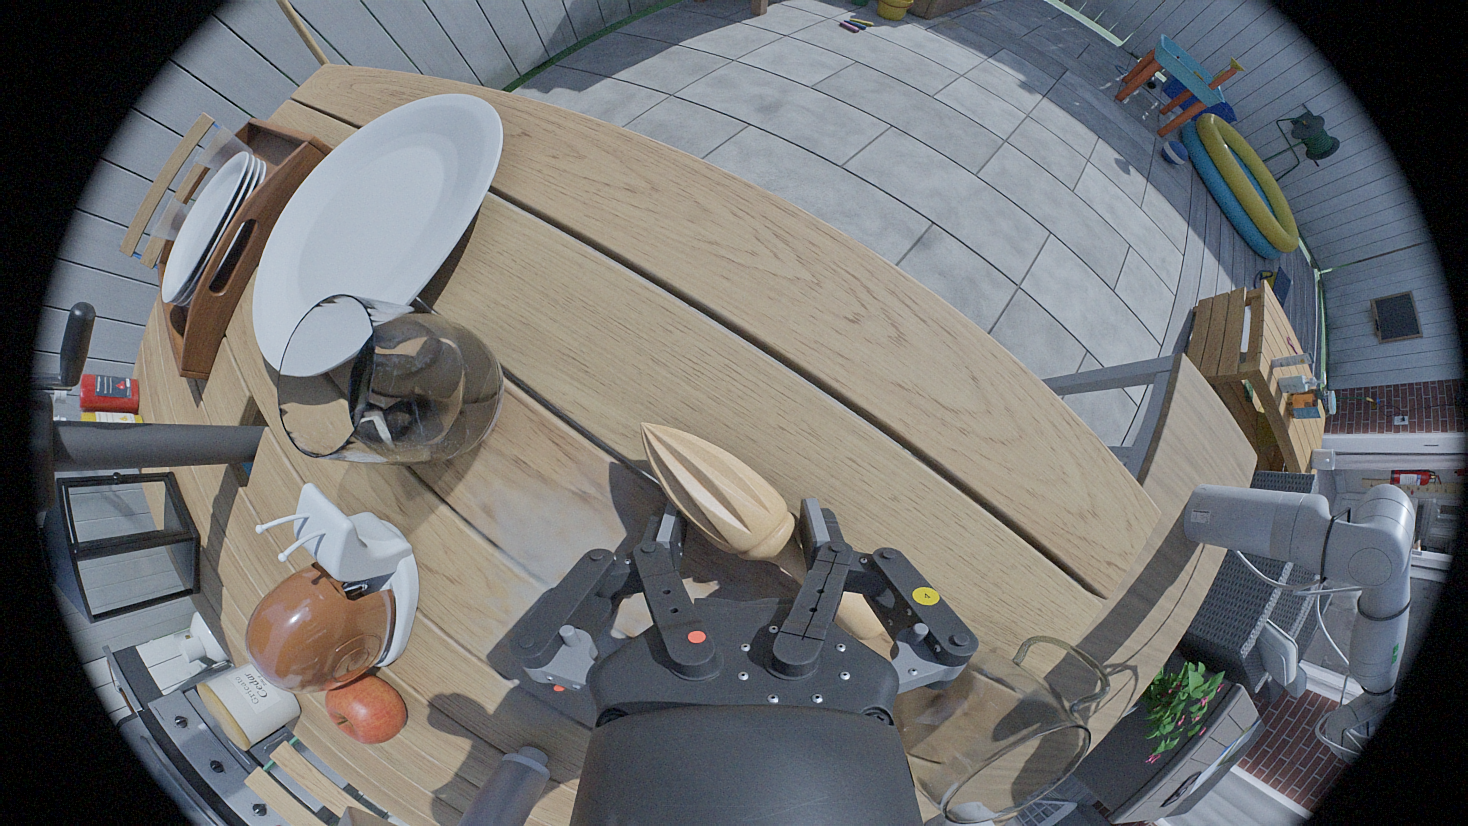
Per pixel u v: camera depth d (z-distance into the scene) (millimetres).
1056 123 992
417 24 419
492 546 197
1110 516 203
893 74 974
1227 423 351
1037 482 202
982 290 958
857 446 200
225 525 184
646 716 63
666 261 200
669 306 199
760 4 900
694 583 197
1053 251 970
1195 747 384
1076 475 203
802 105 959
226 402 187
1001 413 202
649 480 208
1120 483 204
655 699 84
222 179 137
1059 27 1039
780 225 201
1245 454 352
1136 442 386
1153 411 376
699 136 948
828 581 123
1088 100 1009
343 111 195
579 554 195
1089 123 1001
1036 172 977
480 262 197
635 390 198
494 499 195
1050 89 1007
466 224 174
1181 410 347
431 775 185
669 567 136
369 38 349
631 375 198
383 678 188
